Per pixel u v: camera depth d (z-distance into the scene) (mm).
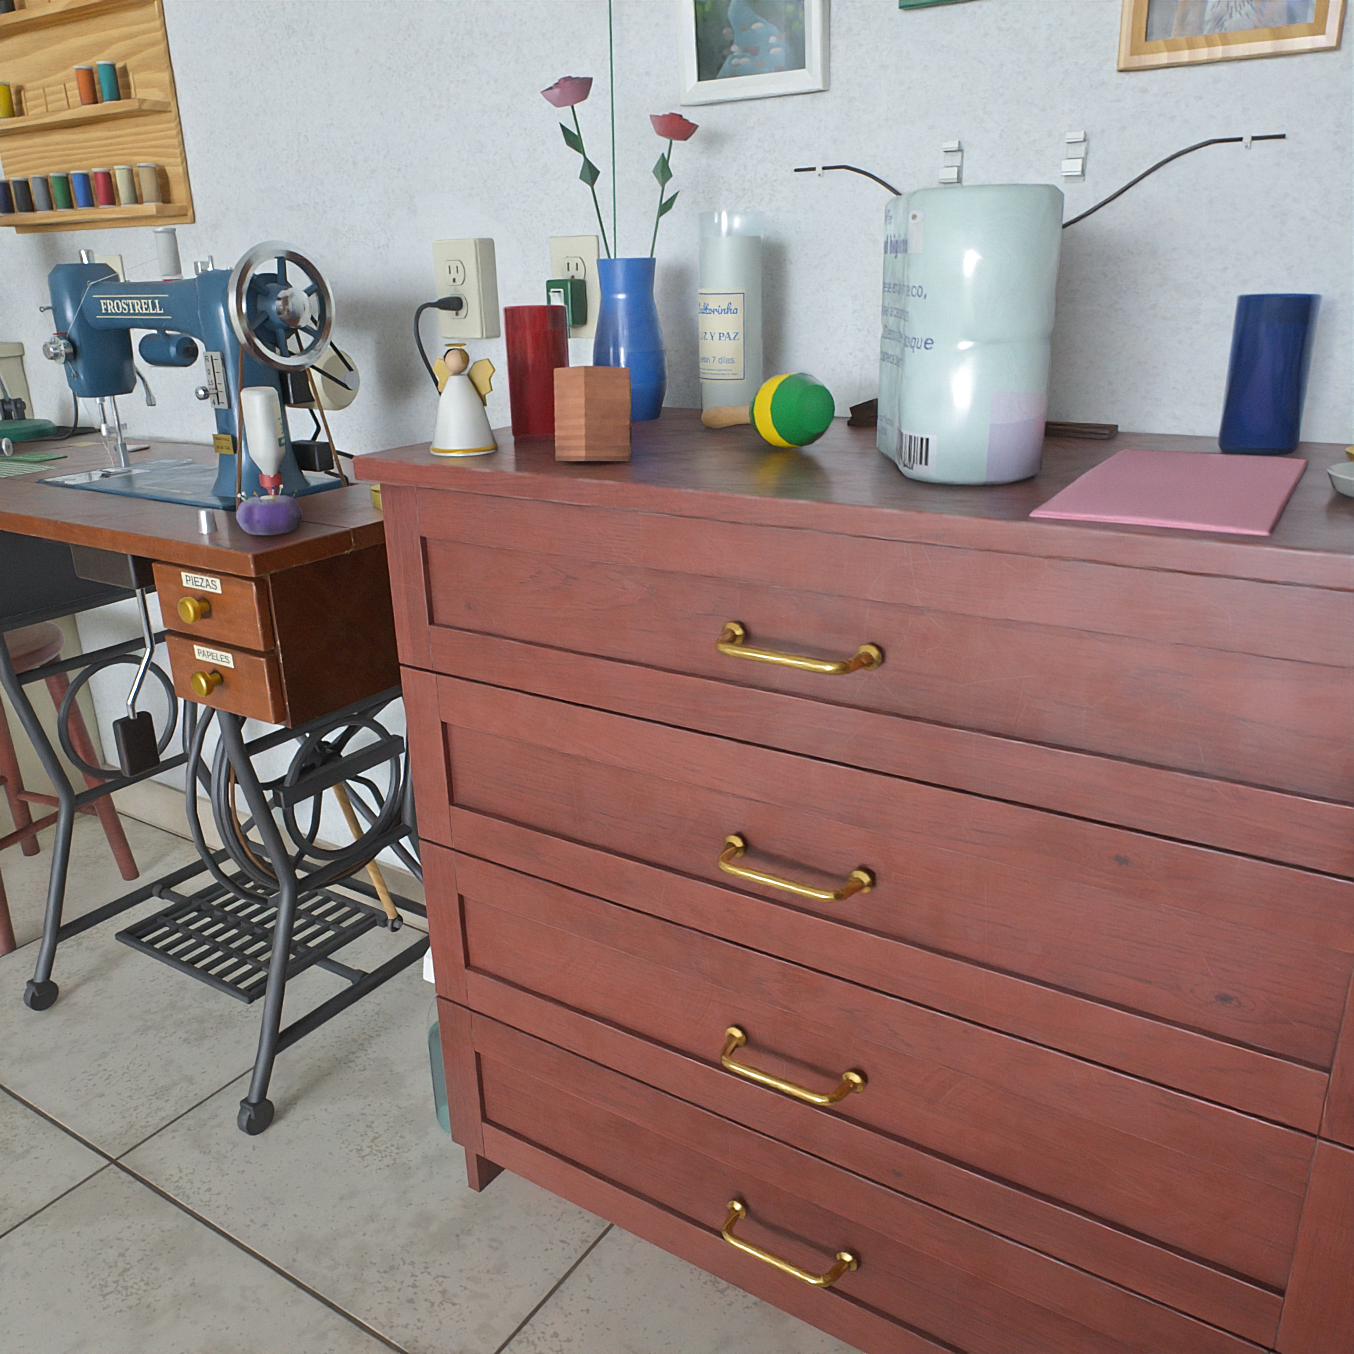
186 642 1198
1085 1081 838
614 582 951
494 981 1182
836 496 815
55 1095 1524
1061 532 715
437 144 1418
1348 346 964
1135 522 709
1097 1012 816
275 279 1276
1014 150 1060
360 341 1589
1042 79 1030
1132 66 976
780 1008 979
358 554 1203
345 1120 1466
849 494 820
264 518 1134
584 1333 1166
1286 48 914
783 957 960
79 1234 1303
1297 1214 787
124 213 1686
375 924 1695
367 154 1484
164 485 1424
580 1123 1186
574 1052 1151
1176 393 1046
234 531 1182
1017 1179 906
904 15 1078
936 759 827
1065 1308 908
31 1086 1542
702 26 1178
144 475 1498
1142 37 968
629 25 1232
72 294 1424
